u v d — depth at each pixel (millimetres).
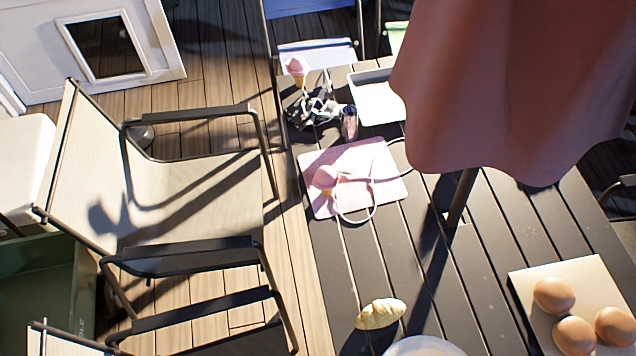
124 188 1796
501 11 686
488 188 1524
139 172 1921
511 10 684
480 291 1345
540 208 1476
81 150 1604
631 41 659
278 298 1489
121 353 1455
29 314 1901
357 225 1474
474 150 893
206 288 2150
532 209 1476
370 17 3091
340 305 1342
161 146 2600
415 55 932
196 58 2961
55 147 1487
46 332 1195
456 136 869
